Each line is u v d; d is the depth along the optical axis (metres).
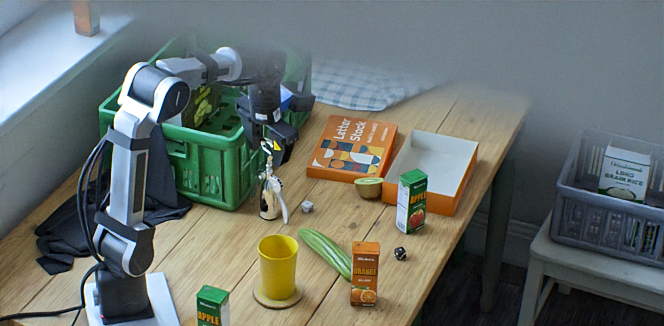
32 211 2.351
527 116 0.073
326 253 2.135
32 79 2.241
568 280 2.666
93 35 2.385
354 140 2.458
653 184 2.776
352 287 2.032
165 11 0.081
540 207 3.205
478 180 2.377
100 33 2.397
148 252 1.950
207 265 2.153
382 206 2.304
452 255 3.368
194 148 2.240
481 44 0.072
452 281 3.270
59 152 2.393
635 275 2.567
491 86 0.073
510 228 3.265
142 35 0.083
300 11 0.076
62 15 0.085
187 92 1.869
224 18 0.079
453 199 2.250
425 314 3.156
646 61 0.067
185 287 2.101
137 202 1.911
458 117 2.580
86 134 2.475
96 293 2.000
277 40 0.078
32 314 2.029
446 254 2.188
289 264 2.016
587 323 3.115
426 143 2.455
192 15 0.080
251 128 2.179
